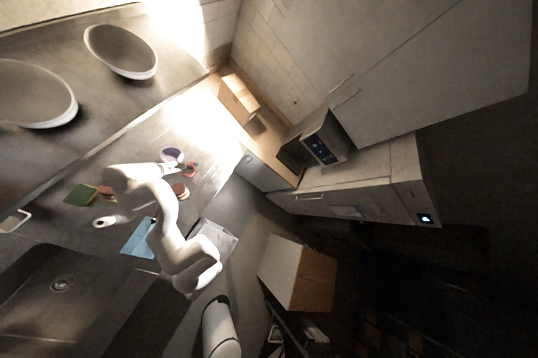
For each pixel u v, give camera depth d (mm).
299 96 1101
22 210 462
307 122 1050
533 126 667
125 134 666
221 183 908
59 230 504
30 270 523
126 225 615
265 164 1183
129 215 627
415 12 409
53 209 504
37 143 266
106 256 564
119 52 361
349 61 579
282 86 1091
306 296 1310
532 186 888
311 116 1063
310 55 620
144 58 390
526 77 409
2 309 491
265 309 1801
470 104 521
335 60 596
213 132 935
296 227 2388
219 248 991
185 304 1329
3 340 469
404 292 4287
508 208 1099
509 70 415
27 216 424
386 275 4384
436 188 1263
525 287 2022
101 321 524
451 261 2407
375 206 918
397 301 4060
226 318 1252
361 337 2720
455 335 3066
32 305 532
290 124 1370
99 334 515
